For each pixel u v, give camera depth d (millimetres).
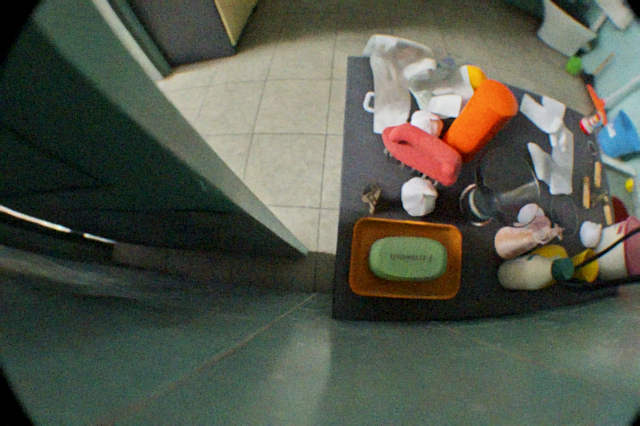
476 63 1093
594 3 691
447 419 73
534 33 1221
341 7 1204
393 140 343
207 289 538
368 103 404
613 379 50
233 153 980
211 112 1034
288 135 991
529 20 1271
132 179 177
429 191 317
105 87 73
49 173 143
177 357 116
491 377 108
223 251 842
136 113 99
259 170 960
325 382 118
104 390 54
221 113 1030
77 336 86
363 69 423
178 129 141
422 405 88
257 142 988
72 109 75
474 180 371
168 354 116
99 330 110
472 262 342
